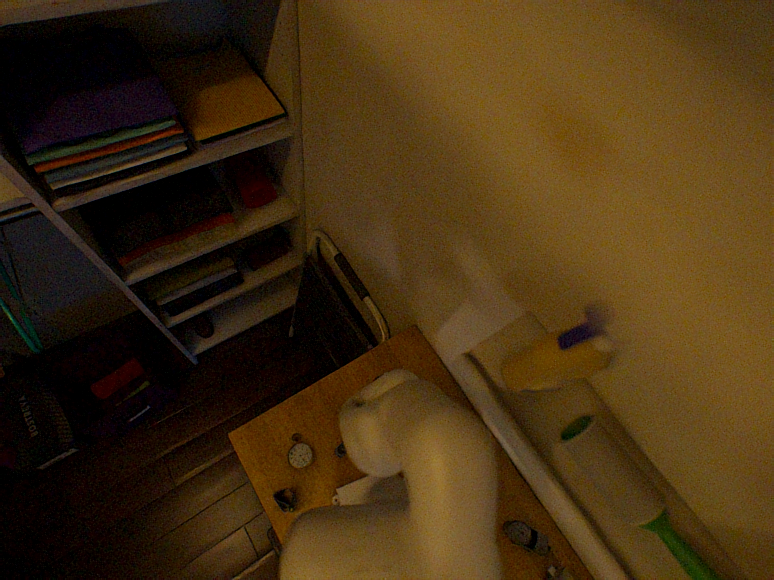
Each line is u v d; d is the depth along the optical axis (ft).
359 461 1.366
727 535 1.436
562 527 2.470
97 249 3.080
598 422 1.440
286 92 2.899
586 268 0.183
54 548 4.421
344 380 2.689
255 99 2.953
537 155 0.178
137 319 5.667
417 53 0.213
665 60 0.192
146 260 3.435
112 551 4.488
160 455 4.975
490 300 2.031
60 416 4.645
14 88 2.291
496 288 1.943
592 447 1.397
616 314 0.181
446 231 2.087
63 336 5.279
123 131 2.425
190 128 2.744
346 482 2.415
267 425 2.484
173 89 2.864
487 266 1.925
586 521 1.381
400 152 2.115
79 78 2.399
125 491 4.751
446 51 0.196
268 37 2.726
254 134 3.011
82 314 5.143
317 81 2.552
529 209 0.197
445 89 0.208
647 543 1.438
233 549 4.675
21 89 2.290
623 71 0.182
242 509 4.866
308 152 3.257
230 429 5.240
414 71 0.222
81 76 2.408
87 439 4.855
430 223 2.183
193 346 5.313
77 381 4.981
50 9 1.751
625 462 1.381
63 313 4.935
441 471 0.971
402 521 1.025
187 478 4.914
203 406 5.308
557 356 1.311
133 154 2.544
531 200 0.193
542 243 0.200
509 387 1.587
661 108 0.173
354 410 1.508
